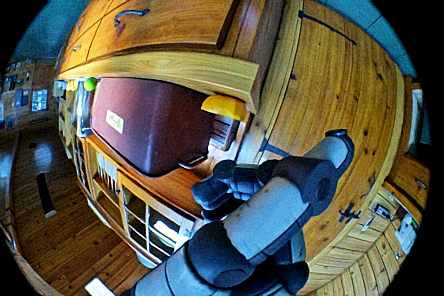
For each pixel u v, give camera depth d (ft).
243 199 0.377
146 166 0.827
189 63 0.415
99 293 1.566
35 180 3.204
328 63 1.221
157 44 0.491
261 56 0.720
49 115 7.835
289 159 0.180
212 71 0.396
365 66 0.840
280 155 1.910
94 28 0.662
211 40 0.404
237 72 0.370
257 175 0.276
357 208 1.446
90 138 2.277
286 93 1.654
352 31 0.665
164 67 0.452
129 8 0.469
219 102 0.571
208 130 1.394
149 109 0.741
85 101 1.318
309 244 2.007
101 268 2.593
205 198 0.313
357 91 1.107
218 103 0.571
